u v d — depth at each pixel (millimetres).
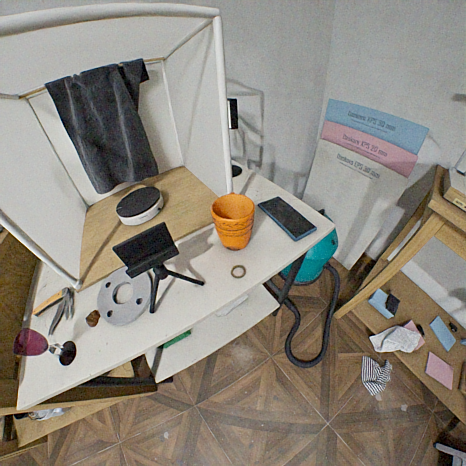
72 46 125
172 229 394
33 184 222
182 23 159
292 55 570
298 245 359
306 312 938
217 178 425
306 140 1017
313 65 656
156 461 402
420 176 604
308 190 1194
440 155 478
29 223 190
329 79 744
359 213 917
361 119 715
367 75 568
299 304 977
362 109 681
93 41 136
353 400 559
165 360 600
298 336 844
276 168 1026
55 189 309
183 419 556
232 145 755
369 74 558
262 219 419
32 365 164
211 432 520
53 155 326
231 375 721
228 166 346
